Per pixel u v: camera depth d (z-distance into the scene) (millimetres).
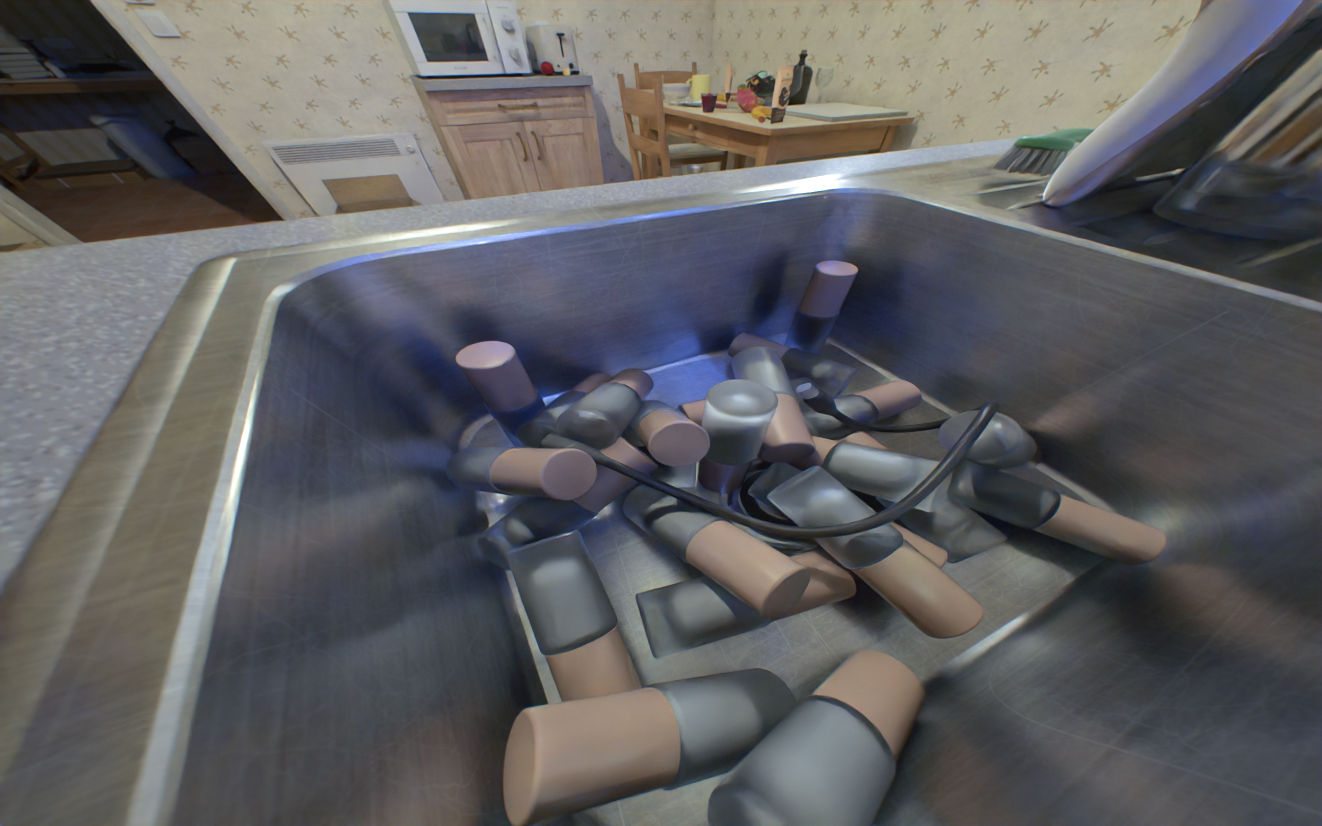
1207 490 229
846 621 223
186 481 107
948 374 338
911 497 196
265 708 84
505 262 253
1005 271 274
